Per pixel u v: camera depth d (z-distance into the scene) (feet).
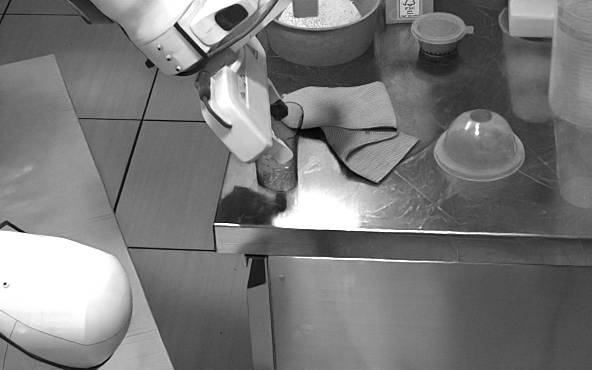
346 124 5.664
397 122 5.667
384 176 5.458
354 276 5.376
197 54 4.986
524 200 5.330
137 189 9.754
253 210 5.353
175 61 5.000
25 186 6.450
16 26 11.379
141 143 10.142
